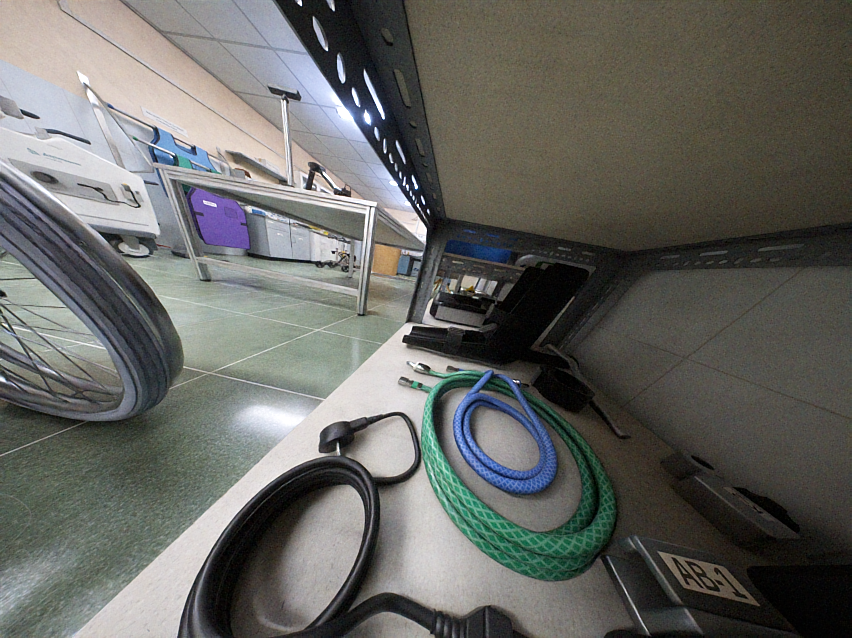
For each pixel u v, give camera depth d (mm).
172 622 97
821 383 230
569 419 320
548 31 103
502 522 142
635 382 426
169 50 1802
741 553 176
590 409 362
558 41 106
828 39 87
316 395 473
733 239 295
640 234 351
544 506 183
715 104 122
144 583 106
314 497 156
